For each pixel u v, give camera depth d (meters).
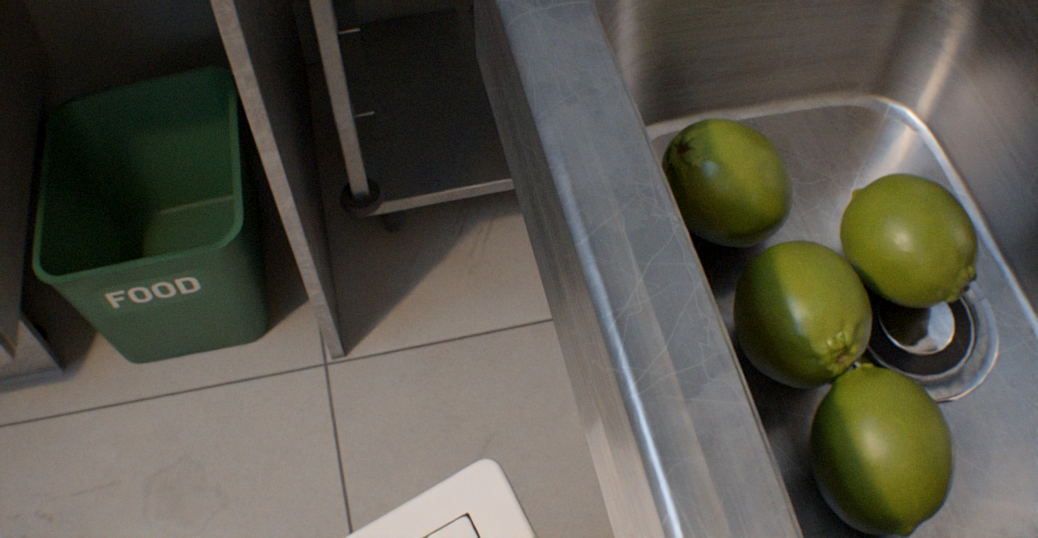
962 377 0.423
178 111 1.257
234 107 1.180
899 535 0.358
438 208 1.415
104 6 1.363
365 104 1.125
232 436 1.214
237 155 1.136
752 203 0.417
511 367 1.272
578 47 0.367
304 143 1.258
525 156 0.387
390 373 1.266
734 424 0.281
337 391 1.251
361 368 1.270
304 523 1.151
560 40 0.370
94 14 1.370
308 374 1.264
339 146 1.482
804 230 0.470
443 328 1.304
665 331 0.298
